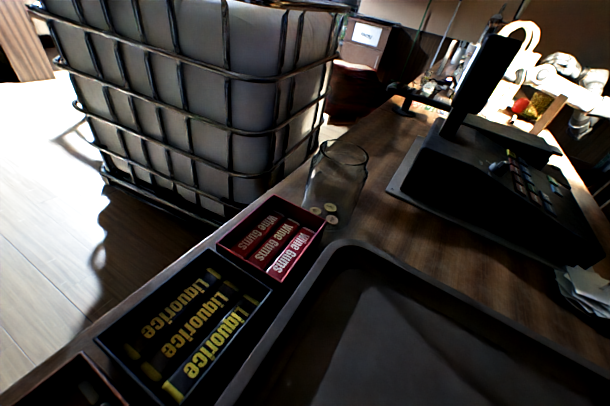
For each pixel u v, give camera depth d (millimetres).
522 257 463
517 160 582
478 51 387
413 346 278
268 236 375
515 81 1045
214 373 228
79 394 205
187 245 1439
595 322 378
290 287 335
